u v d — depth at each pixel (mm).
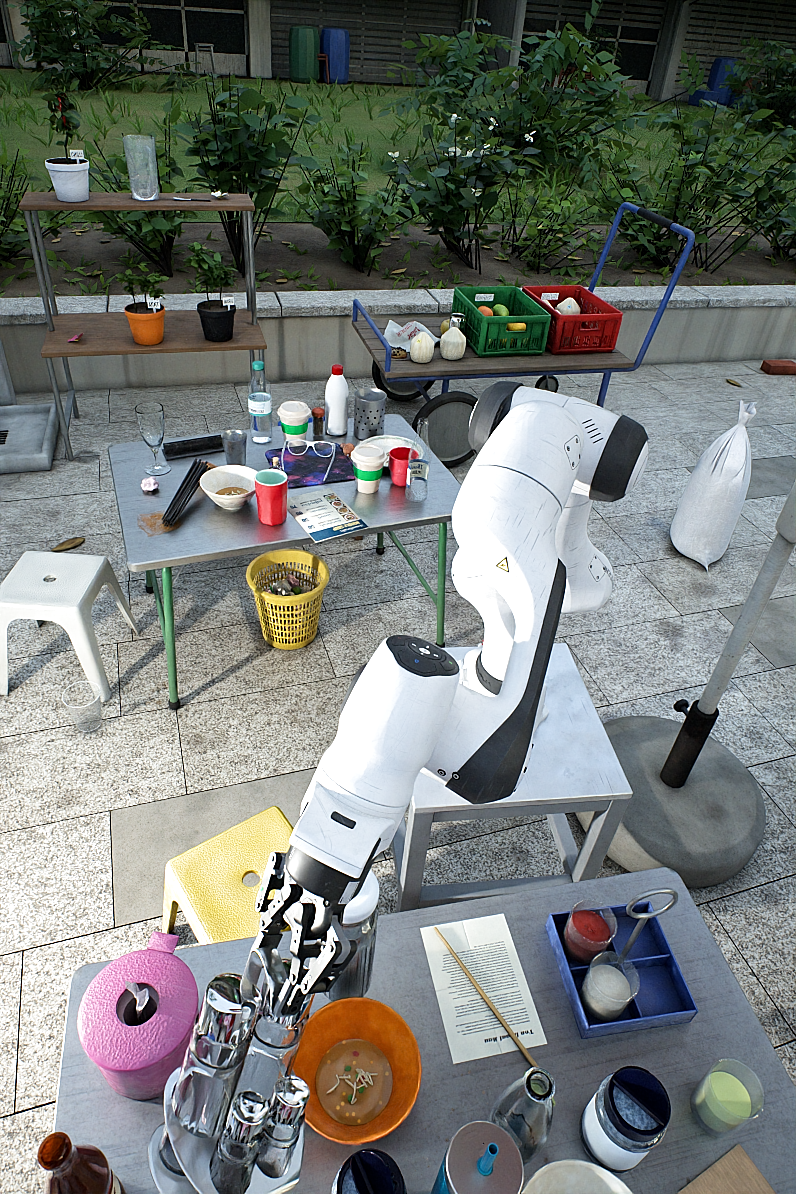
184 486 1857
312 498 1947
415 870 1351
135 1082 831
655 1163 855
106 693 2041
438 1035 951
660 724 1959
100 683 2014
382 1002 978
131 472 1999
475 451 931
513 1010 979
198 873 1343
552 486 762
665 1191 834
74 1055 906
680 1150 866
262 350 2969
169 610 1842
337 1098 873
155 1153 688
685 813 1737
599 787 1285
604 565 1150
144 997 837
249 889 1325
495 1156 643
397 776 629
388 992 989
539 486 755
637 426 856
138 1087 842
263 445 2163
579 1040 956
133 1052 809
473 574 1153
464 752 687
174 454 2078
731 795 1788
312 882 640
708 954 1055
